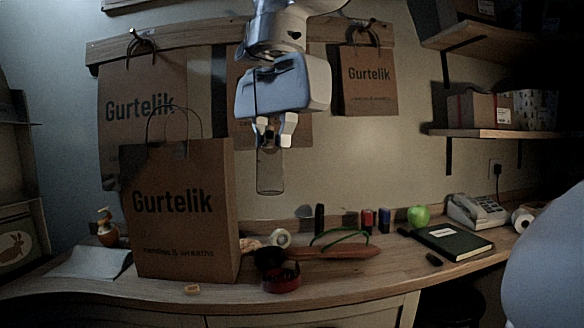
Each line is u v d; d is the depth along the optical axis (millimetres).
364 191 874
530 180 982
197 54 764
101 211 664
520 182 973
